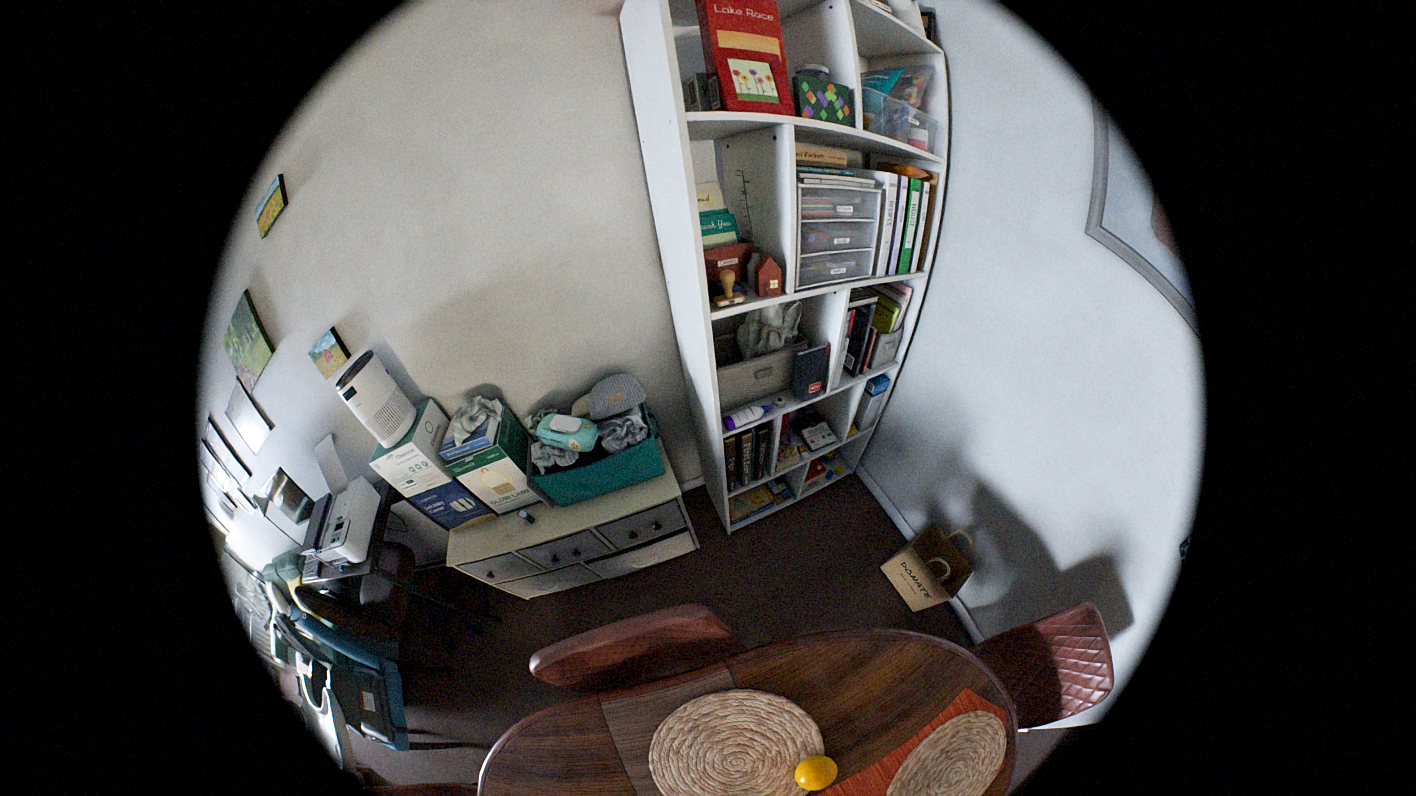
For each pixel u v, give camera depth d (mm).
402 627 925
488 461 744
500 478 803
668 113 316
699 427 1094
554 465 843
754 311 788
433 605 942
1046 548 443
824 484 1486
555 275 693
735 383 838
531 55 259
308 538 339
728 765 290
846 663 420
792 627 1042
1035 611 429
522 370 830
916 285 769
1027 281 409
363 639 541
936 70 239
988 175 362
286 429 371
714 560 1323
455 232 492
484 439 696
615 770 282
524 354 801
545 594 1229
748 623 1086
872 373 952
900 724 278
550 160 488
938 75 248
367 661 360
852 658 425
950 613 874
